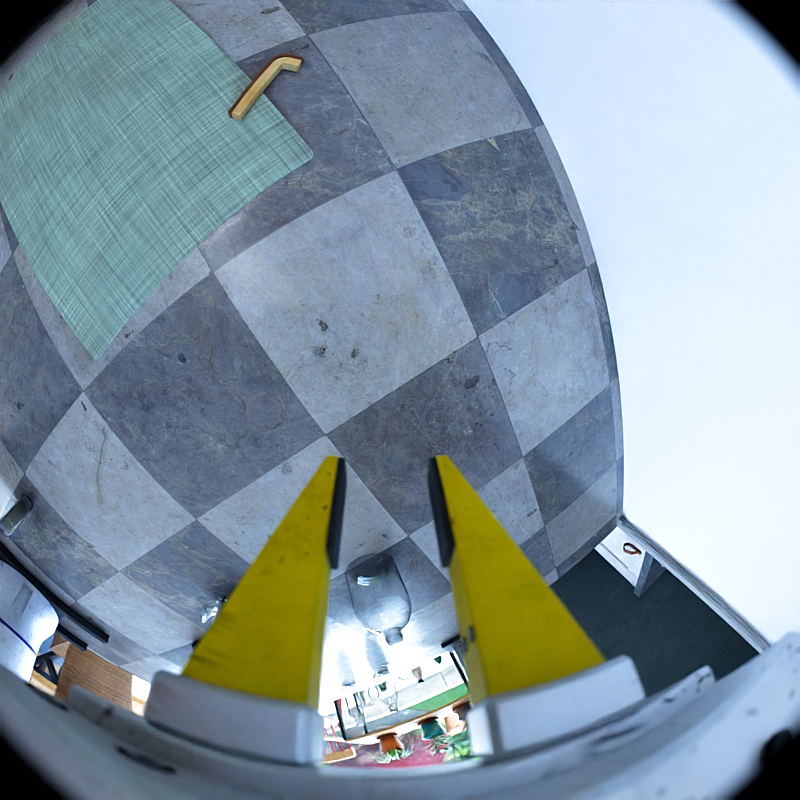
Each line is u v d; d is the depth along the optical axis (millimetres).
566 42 165
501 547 64
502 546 64
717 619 852
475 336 370
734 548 312
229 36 156
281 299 292
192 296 262
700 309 262
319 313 309
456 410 397
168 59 143
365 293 315
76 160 153
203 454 317
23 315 185
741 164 113
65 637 298
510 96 269
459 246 326
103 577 317
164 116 177
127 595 340
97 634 326
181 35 131
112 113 148
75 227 184
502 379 403
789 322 145
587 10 108
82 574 302
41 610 232
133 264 227
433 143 275
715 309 240
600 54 150
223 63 171
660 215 245
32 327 195
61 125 119
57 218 169
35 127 96
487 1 172
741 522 290
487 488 464
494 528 69
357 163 264
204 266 256
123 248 217
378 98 240
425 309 340
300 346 314
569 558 659
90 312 223
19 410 210
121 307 236
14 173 109
